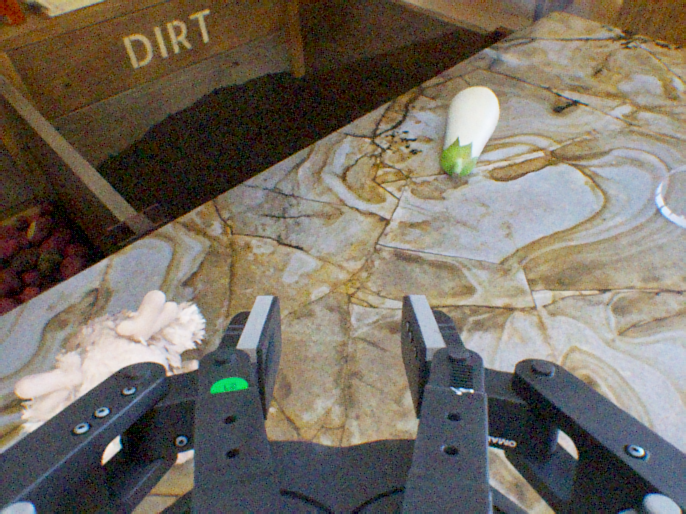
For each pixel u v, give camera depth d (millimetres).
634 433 92
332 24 1957
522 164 720
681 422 451
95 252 1779
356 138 779
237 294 570
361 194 685
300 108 2183
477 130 689
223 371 112
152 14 1720
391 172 717
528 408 109
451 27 1555
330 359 507
